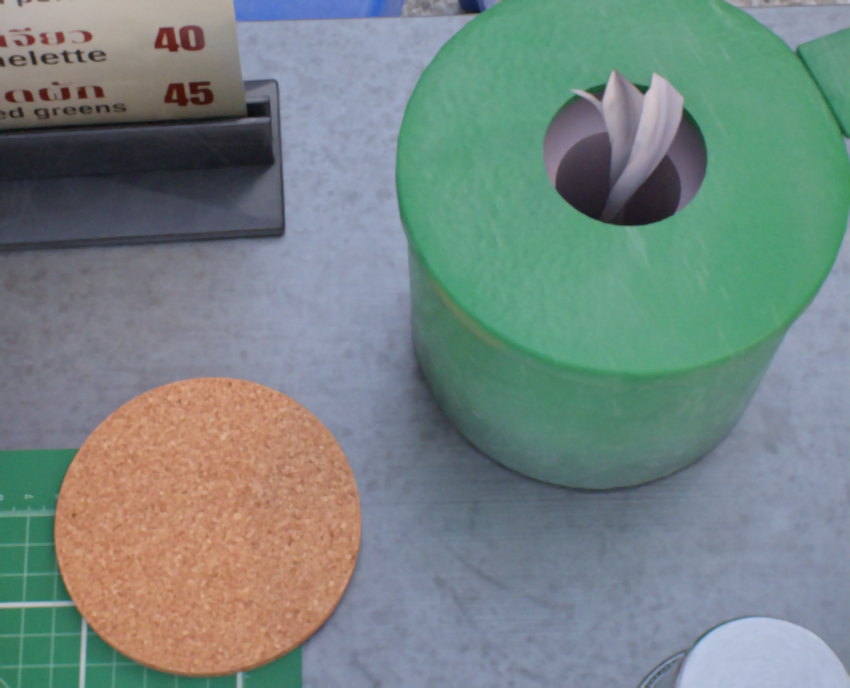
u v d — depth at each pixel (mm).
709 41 593
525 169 572
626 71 586
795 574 638
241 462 650
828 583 636
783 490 651
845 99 585
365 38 735
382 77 727
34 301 688
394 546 645
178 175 703
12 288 691
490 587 638
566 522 648
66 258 696
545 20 598
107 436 655
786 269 559
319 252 695
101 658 627
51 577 640
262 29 738
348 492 644
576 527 647
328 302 686
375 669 627
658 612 633
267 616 626
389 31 736
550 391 578
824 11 736
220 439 653
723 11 600
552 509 650
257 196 699
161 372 675
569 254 560
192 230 693
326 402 669
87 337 682
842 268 688
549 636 630
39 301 688
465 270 561
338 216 701
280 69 729
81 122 679
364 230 698
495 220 566
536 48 592
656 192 618
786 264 559
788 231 563
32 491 653
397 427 664
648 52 590
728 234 562
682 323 551
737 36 594
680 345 550
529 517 649
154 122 682
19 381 675
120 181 703
